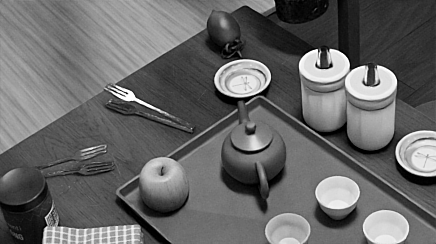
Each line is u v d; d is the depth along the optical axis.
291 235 1.354
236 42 1.667
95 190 1.472
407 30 2.851
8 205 1.310
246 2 2.045
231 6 2.039
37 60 1.966
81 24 2.043
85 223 1.424
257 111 1.564
